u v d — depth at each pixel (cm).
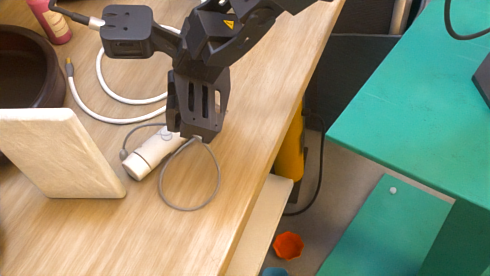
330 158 153.0
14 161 53.9
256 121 63.7
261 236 73.6
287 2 38.7
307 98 146.2
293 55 69.7
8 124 47.8
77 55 77.1
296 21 73.8
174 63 46.0
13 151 52.1
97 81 73.0
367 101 62.9
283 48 70.9
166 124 54.2
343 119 61.9
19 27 73.8
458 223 86.3
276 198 77.0
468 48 65.3
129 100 68.7
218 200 57.6
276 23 74.2
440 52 65.7
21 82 74.2
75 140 49.1
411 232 133.6
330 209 142.6
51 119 46.4
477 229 84.1
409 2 130.8
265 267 135.4
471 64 63.7
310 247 136.8
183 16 78.7
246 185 58.2
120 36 42.2
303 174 151.1
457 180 54.5
